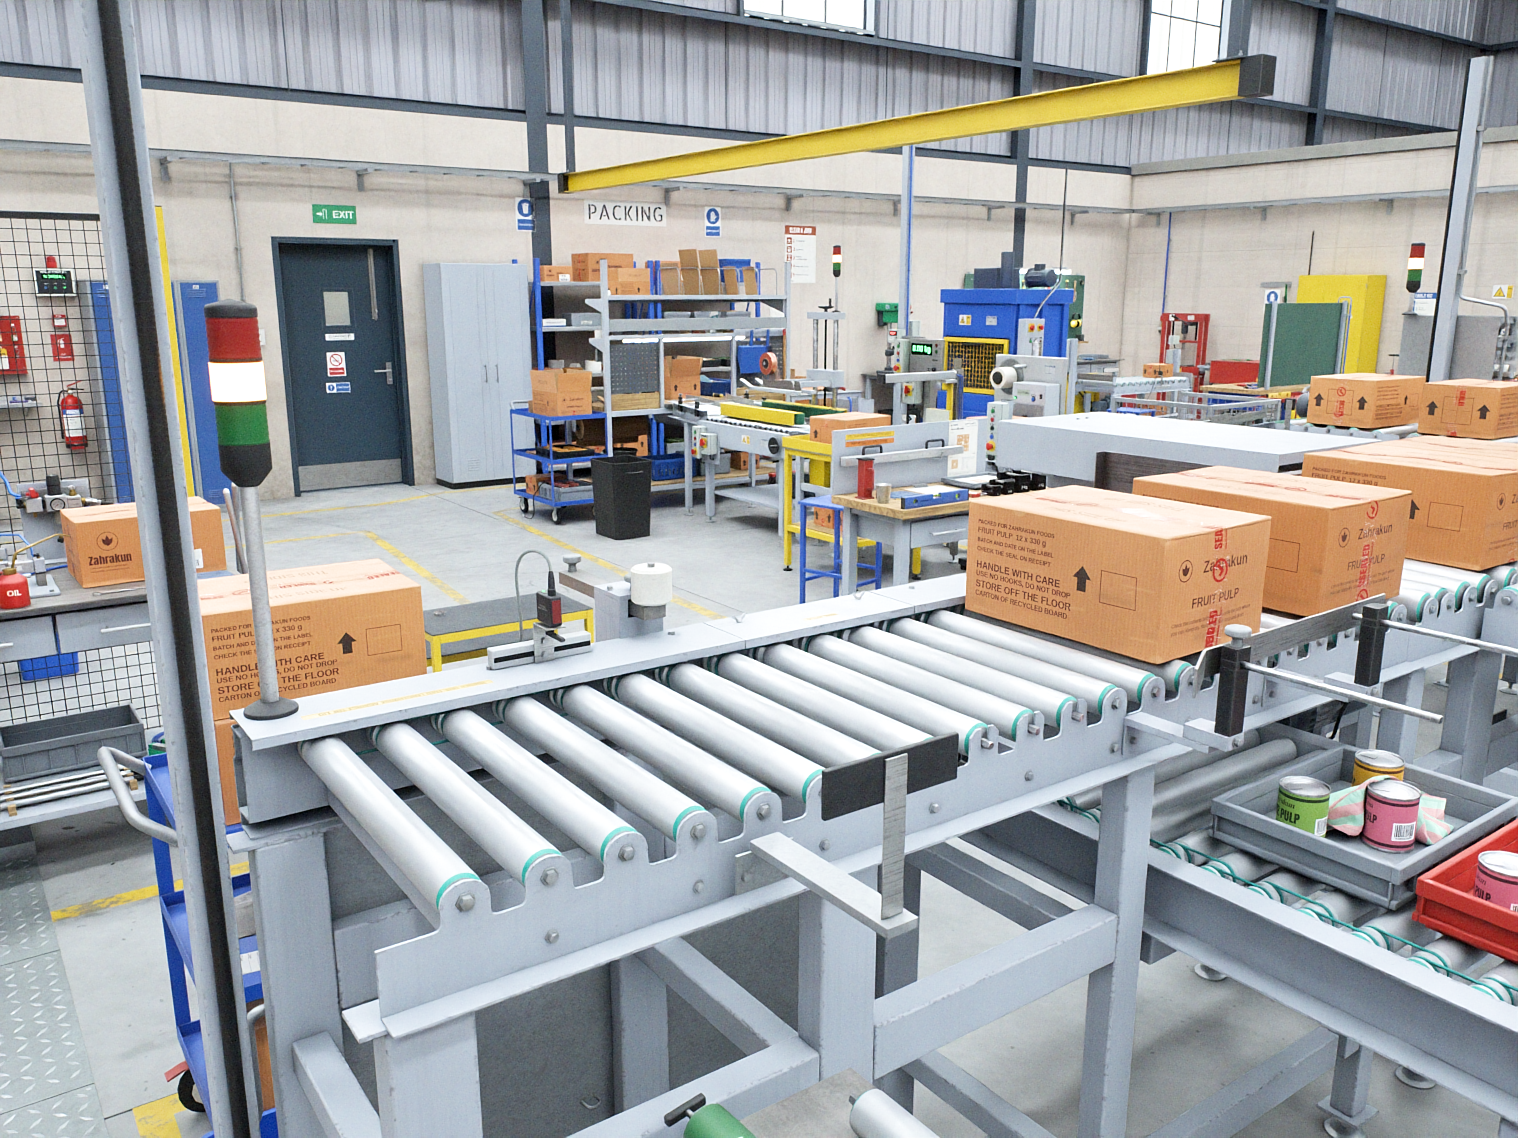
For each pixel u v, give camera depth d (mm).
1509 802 1894
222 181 9390
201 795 1448
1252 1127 2522
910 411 13515
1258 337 14478
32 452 8990
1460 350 5353
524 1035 1892
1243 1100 2175
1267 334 10570
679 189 11454
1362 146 13126
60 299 8908
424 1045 1156
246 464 1454
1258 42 16966
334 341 10240
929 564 7697
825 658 1943
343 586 2301
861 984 1506
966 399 10297
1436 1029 1564
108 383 8801
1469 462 2581
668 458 10004
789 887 1385
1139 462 3084
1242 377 14042
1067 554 1926
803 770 1429
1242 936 1788
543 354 11252
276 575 2375
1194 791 2168
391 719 1562
